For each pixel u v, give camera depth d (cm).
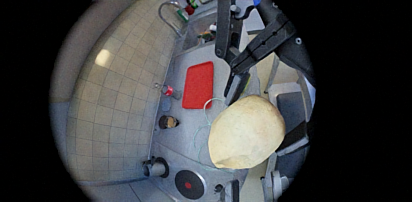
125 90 47.6
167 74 69.7
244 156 5.0
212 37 70.9
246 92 31.7
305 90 14.7
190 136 43.0
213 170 30.5
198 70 50.6
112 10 22.7
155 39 60.4
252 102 6.3
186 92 51.6
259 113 5.3
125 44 43.8
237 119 6.1
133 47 48.3
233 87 7.4
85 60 27.3
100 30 26.8
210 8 60.0
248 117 5.7
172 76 64.8
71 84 21.3
